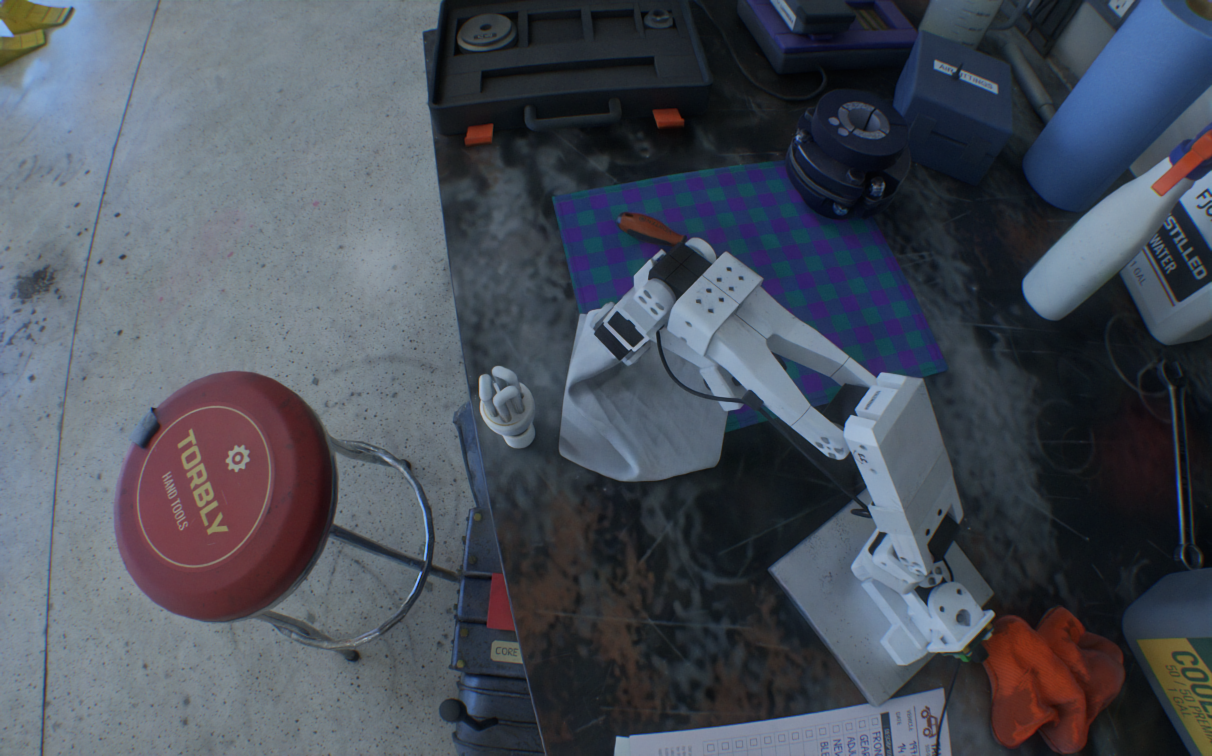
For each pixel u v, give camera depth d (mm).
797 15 678
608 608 502
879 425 309
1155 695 460
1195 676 406
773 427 564
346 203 1762
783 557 505
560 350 592
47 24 2241
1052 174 653
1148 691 462
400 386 1532
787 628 496
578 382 572
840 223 653
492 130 670
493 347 592
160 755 1160
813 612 486
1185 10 451
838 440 334
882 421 310
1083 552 516
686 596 507
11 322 1612
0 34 2252
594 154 688
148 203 1791
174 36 2175
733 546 523
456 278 622
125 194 1813
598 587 509
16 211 1800
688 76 700
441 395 1524
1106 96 539
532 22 764
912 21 821
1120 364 596
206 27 2188
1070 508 533
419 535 1391
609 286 617
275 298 1633
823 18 668
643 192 665
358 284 1648
